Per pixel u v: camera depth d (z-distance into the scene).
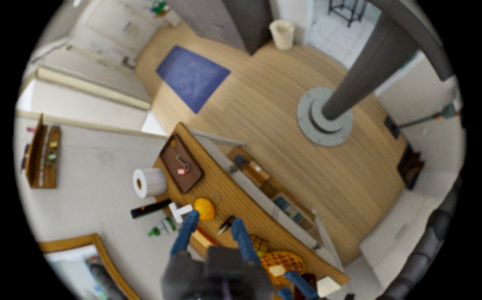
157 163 0.470
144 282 0.152
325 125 0.866
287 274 0.204
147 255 0.245
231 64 1.335
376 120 0.792
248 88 1.244
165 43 1.936
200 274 0.068
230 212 0.354
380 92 0.698
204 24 1.044
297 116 1.033
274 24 0.931
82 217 0.145
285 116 1.110
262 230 0.318
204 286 0.052
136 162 0.543
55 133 0.145
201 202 0.357
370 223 0.702
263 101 1.185
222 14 0.723
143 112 1.678
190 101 1.468
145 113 1.721
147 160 0.623
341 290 0.292
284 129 1.105
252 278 0.075
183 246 0.112
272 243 0.304
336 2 0.844
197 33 1.415
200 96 1.424
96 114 0.982
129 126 1.571
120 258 0.164
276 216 0.388
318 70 1.021
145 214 0.305
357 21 0.779
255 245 0.276
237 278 0.064
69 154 0.205
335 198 0.897
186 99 1.497
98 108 0.975
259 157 1.159
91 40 0.969
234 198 0.353
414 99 0.322
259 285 0.066
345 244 0.770
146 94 1.761
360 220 0.760
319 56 1.016
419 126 0.362
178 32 1.840
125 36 1.737
